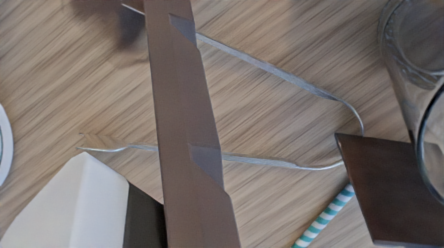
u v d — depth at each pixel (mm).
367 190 466
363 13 494
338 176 545
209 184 66
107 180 74
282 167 541
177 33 86
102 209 70
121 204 73
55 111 519
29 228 76
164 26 86
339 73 512
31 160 535
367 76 513
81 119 522
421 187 481
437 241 430
